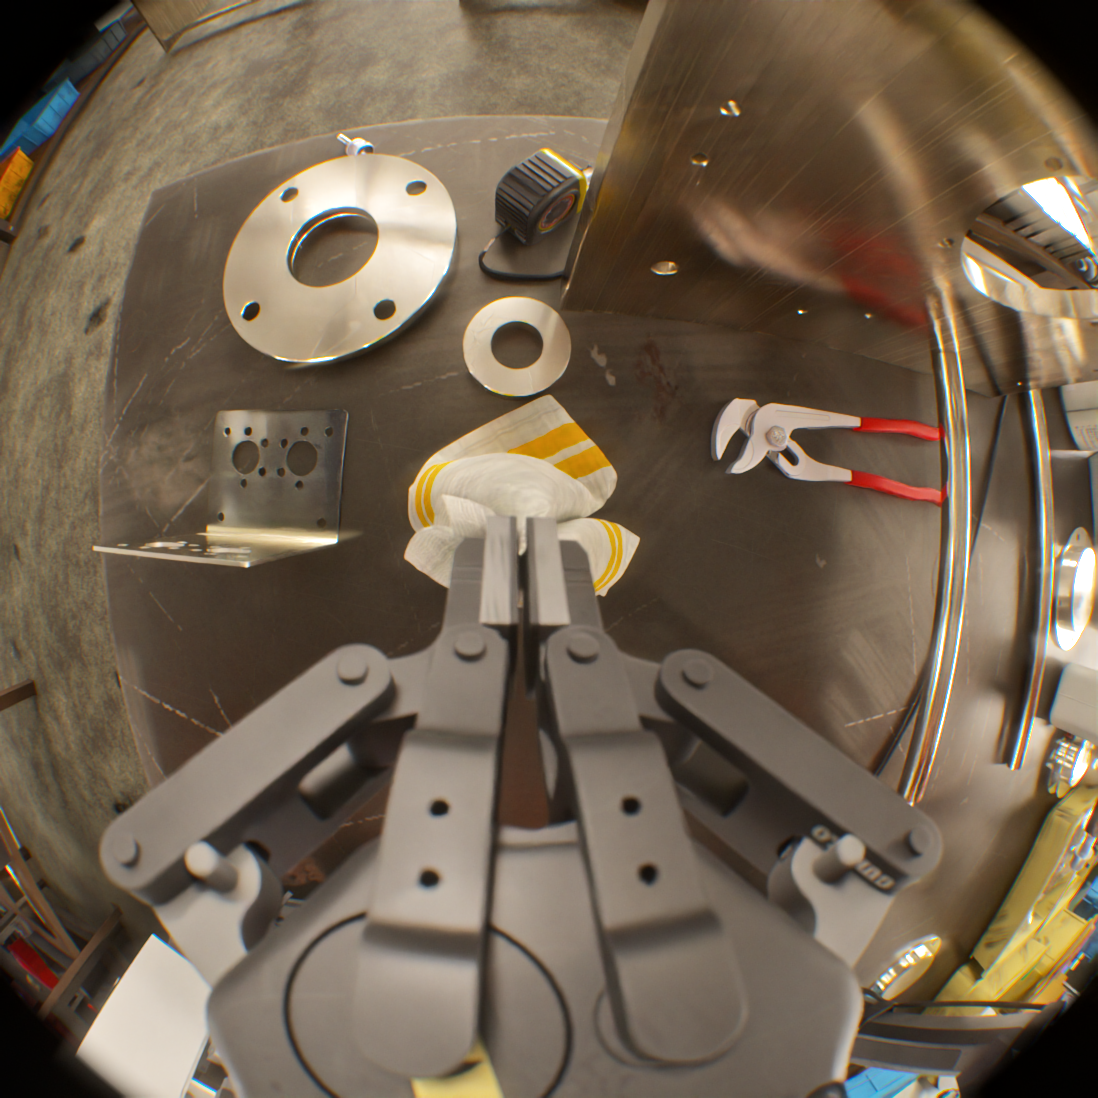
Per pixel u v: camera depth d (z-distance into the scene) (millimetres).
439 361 288
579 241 209
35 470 783
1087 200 1119
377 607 296
